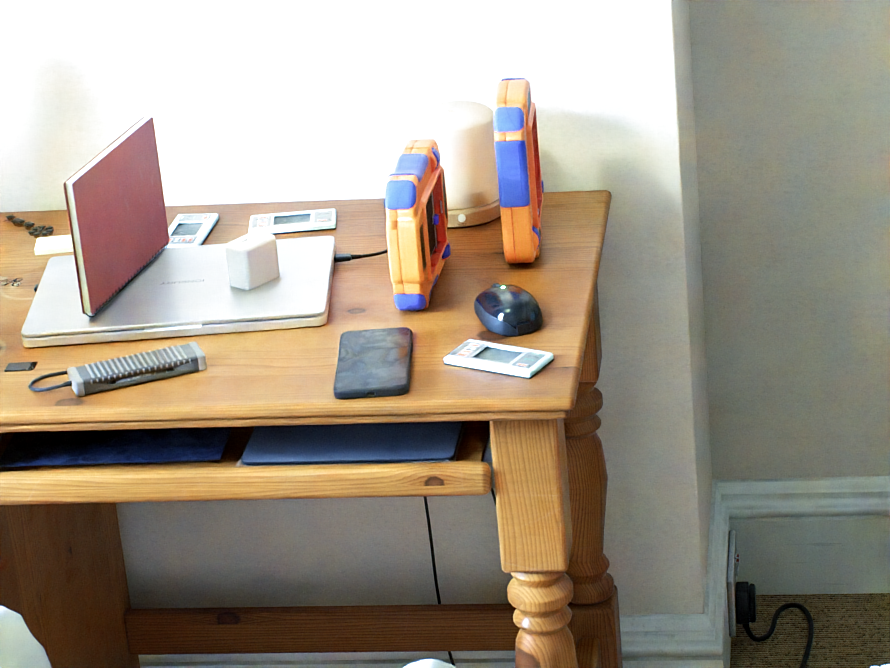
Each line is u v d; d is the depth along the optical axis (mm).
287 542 3340
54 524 3042
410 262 2729
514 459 2621
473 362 2631
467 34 3039
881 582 3652
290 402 2598
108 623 3256
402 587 3346
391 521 3309
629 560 3291
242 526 3338
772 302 3527
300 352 2709
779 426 3599
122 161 2835
